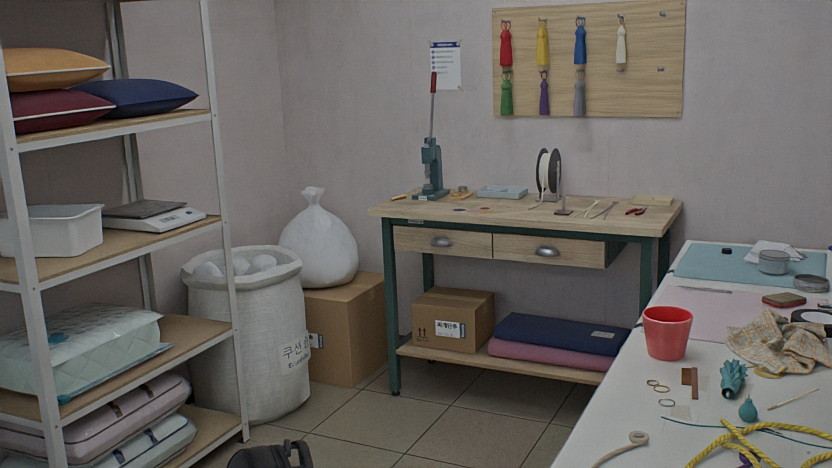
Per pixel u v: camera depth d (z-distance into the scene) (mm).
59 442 2400
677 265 2404
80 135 2393
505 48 3379
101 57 3012
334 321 3630
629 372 1693
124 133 2546
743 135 3135
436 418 3362
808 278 2187
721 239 3262
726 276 2292
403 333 4051
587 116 3375
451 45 3580
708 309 2037
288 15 3916
